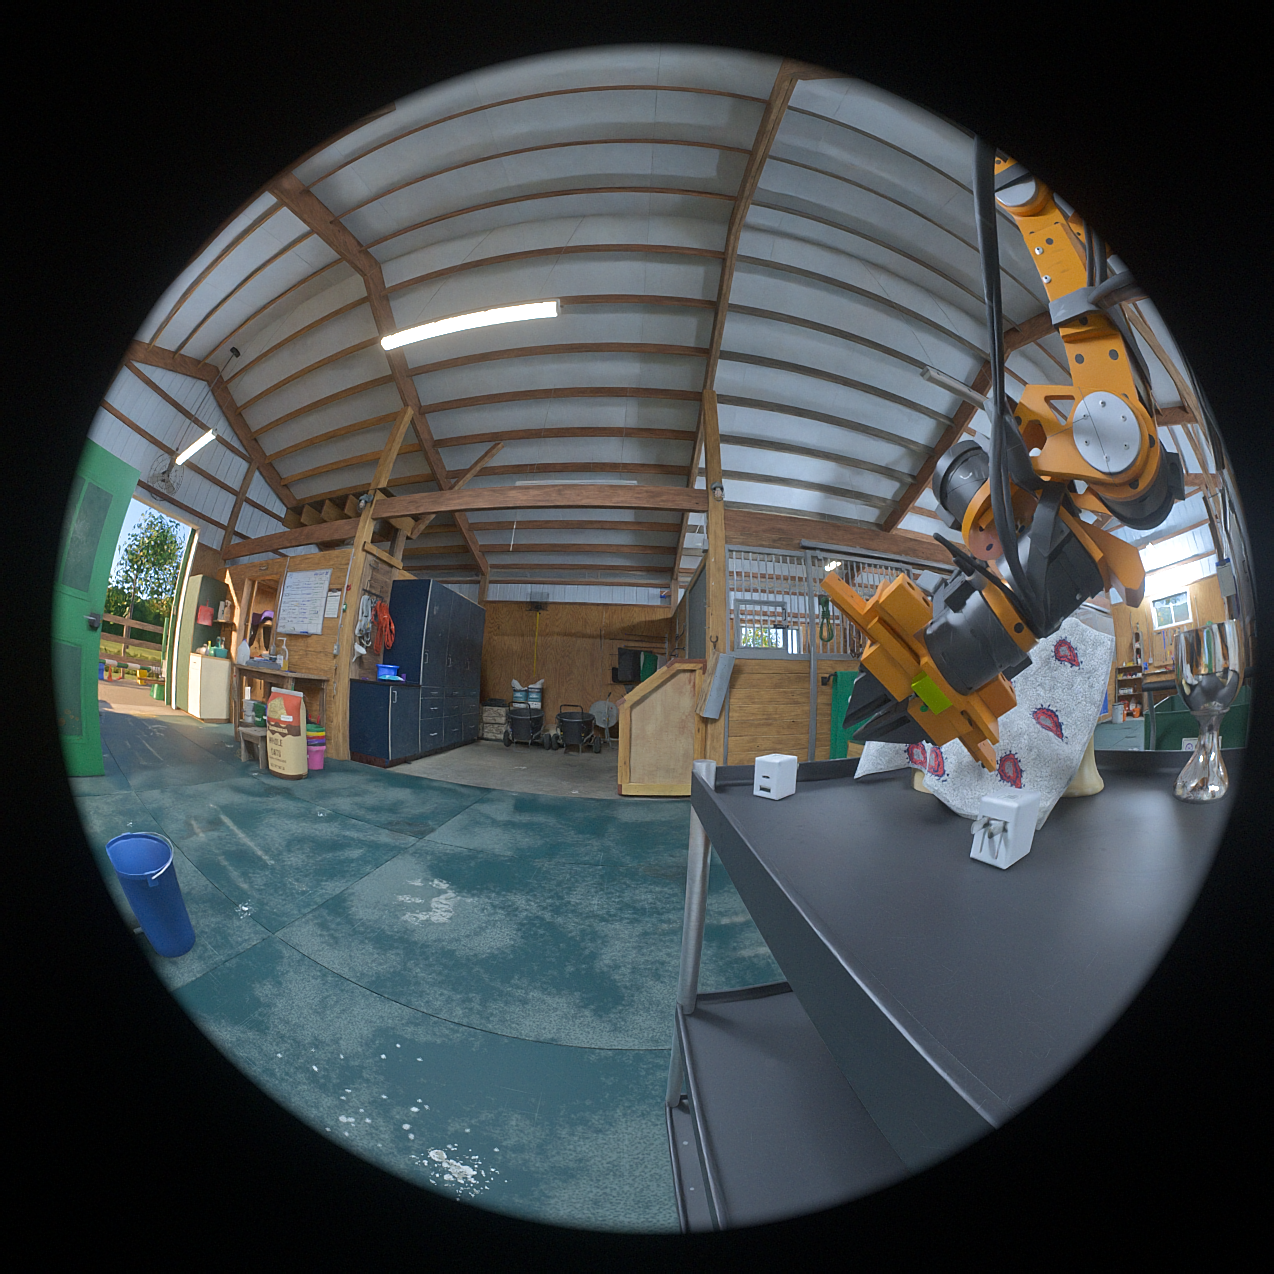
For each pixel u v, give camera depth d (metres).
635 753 3.073
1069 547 0.099
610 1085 0.378
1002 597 0.142
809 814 0.270
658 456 4.752
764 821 0.262
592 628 6.775
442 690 4.035
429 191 0.962
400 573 3.828
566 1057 0.459
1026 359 2.100
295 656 2.833
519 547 6.377
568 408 4.005
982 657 0.158
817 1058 0.195
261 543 3.002
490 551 6.354
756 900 0.147
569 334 3.078
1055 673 0.197
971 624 0.161
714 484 3.172
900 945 0.087
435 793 2.482
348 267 1.481
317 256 1.050
